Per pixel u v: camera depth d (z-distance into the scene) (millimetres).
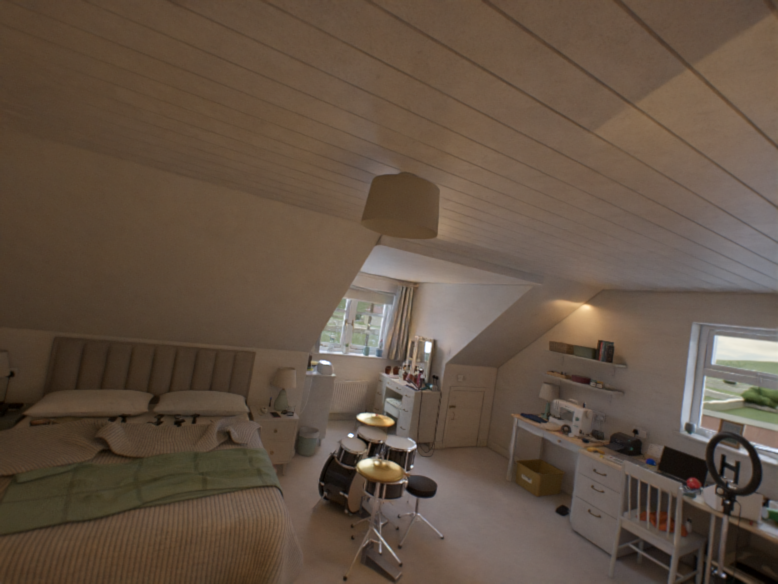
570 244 2351
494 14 697
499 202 1760
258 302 3191
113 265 2585
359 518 3009
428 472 4088
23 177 2003
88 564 1451
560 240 2291
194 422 2899
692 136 986
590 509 3201
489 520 3290
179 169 2047
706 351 3365
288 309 3346
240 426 2821
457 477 4077
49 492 1723
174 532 1623
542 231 2150
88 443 2147
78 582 1431
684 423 3327
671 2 617
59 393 2756
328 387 4337
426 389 4837
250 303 3182
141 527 1603
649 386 3562
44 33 980
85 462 1970
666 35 684
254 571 1732
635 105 903
